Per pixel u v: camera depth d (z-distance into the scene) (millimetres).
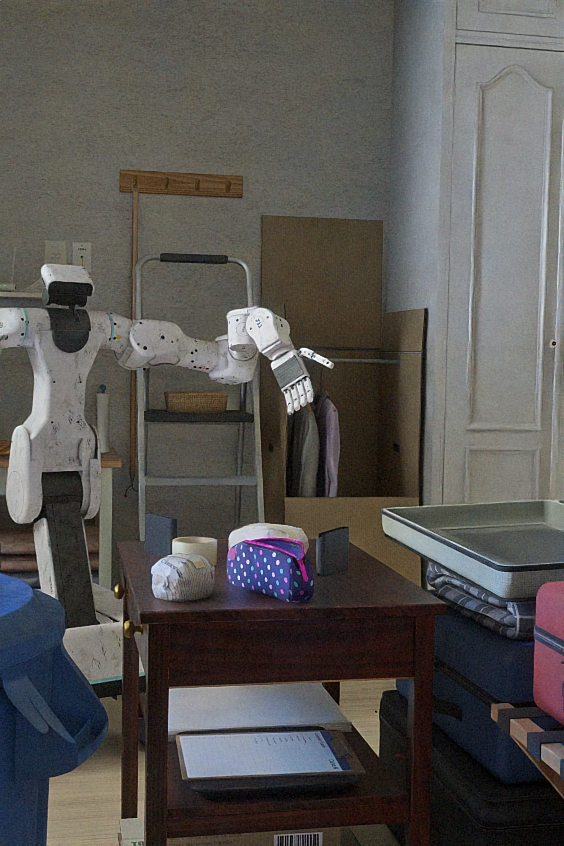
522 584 1992
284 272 4394
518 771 2024
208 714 2305
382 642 1933
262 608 1867
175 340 3052
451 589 2385
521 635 2078
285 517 3908
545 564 1996
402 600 1946
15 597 1555
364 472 4502
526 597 2005
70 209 4229
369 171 4451
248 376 3075
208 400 3907
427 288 4005
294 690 2482
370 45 4418
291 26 4351
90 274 4260
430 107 3985
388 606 1909
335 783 1944
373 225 4459
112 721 3260
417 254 4117
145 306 4309
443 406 3944
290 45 4355
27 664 1433
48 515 2942
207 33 4288
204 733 2184
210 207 4334
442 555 2288
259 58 4334
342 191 4434
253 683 1921
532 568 1992
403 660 1943
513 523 2781
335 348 4471
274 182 4378
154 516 2340
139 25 4235
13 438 2967
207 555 2214
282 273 4393
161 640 1847
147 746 1855
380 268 4472
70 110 4205
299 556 1984
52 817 2580
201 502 4404
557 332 4004
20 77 4161
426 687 1946
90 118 4221
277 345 2781
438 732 2325
